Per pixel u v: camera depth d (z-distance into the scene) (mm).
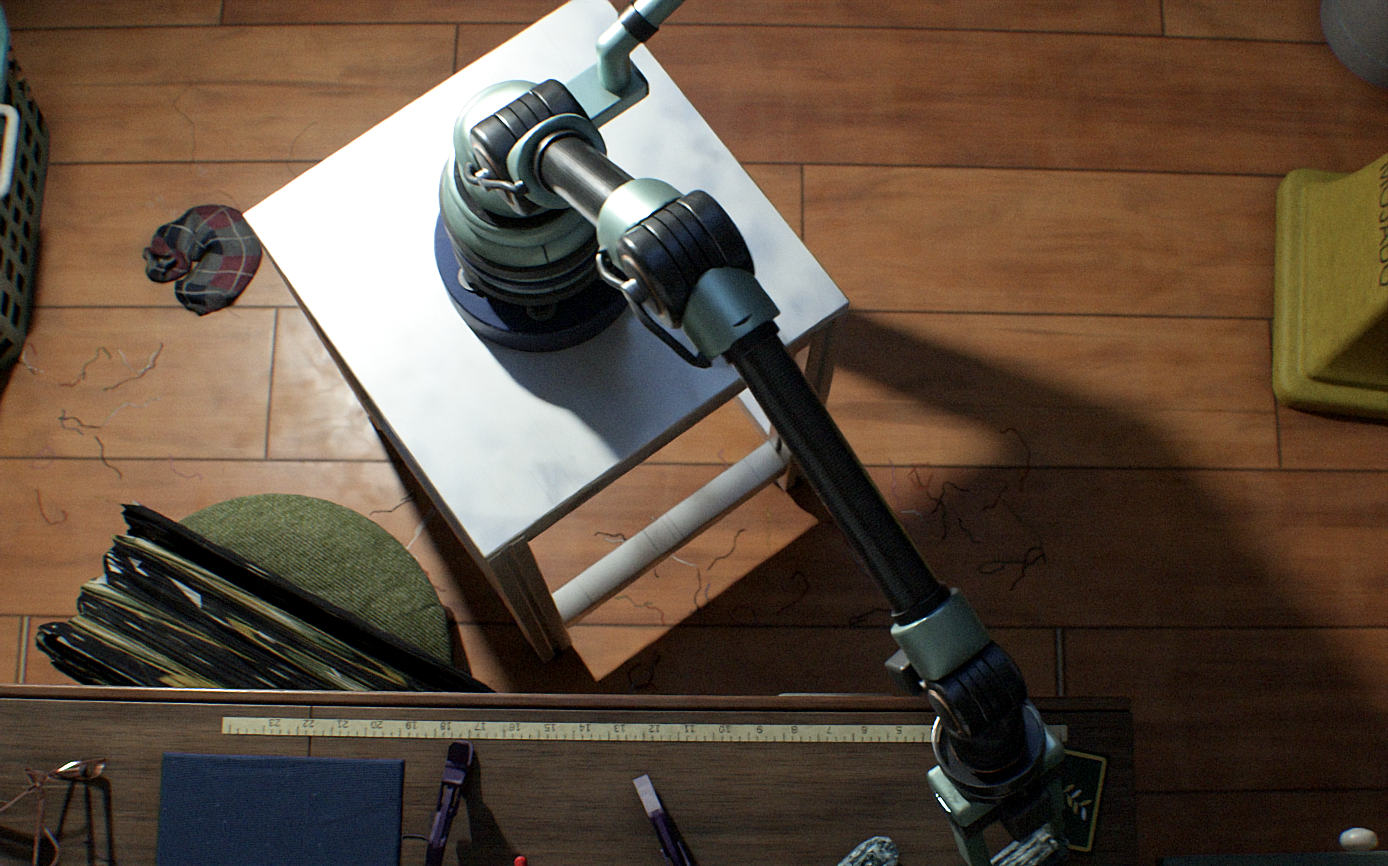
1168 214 2250
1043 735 1106
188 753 1303
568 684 2085
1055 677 2102
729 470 2007
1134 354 2203
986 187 2251
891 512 1048
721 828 1302
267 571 1588
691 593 2115
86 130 2238
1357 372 2129
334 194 1573
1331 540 2152
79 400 2151
